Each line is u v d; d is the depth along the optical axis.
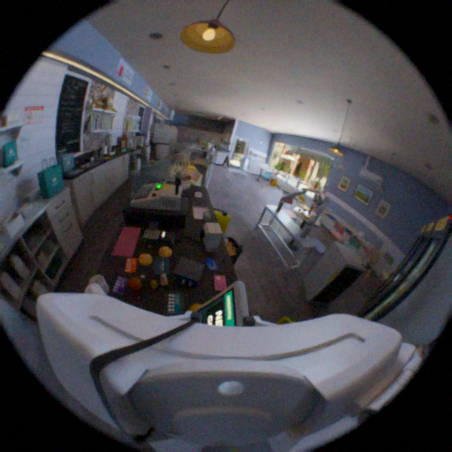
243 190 5.080
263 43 0.743
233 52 1.100
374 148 1.961
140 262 0.571
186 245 0.779
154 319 0.064
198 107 5.637
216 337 0.056
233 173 7.362
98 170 1.774
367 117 1.149
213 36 0.265
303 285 1.828
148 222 0.808
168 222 0.846
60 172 0.752
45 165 0.648
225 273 0.680
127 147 3.470
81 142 1.389
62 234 0.854
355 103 1.063
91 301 0.050
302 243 1.752
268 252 2.364
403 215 1.616
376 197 2.550
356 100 0.973
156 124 6.563
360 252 2.741
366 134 1.706
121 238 0.658
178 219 0.852
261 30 0.494
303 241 1.806
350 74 0.556
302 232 1.875
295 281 1.880
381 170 2.254
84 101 0.956
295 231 2.007
